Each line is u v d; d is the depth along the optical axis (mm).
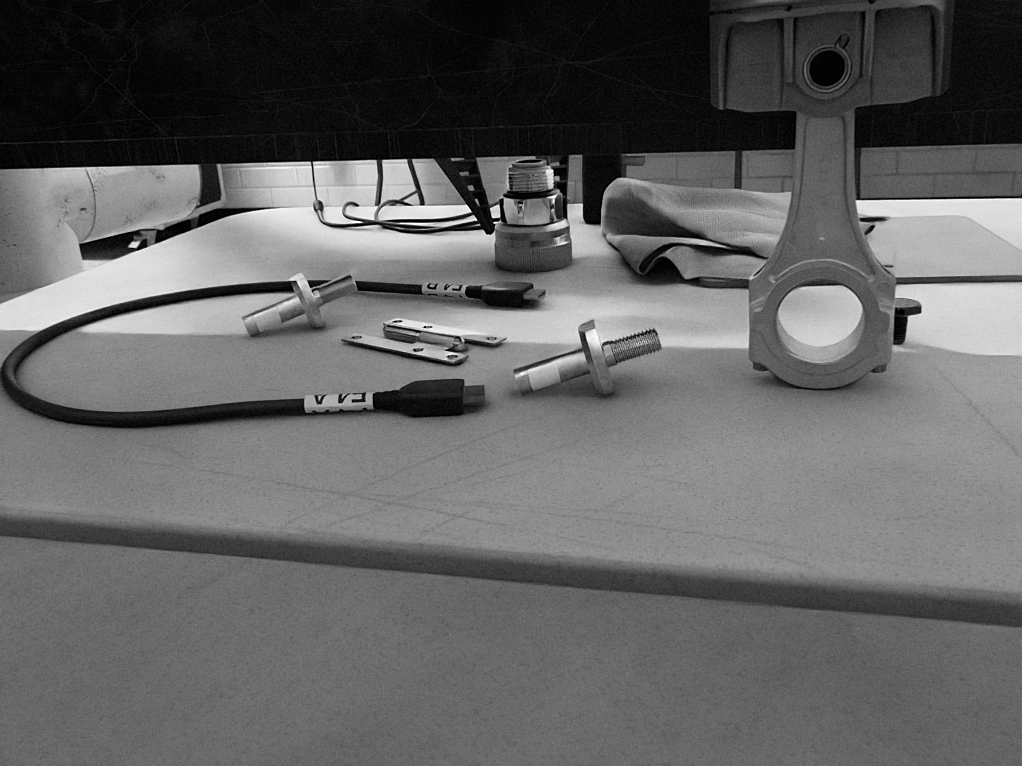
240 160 521
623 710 233
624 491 340
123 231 1029
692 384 434
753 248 628
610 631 263
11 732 238
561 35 458
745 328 506
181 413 420
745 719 227
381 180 3912
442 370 471
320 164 4614
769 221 671
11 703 249
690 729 225
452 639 264
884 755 214
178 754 227
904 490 329
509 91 474
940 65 351
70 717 242
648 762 216
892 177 4039
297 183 4676
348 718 236
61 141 545
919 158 3988
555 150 477
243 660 260
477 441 388
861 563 288
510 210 643
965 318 500
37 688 254
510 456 373
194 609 285
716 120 453
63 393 472
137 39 513
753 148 453
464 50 472
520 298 563
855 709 228
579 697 238
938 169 3986
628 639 259
